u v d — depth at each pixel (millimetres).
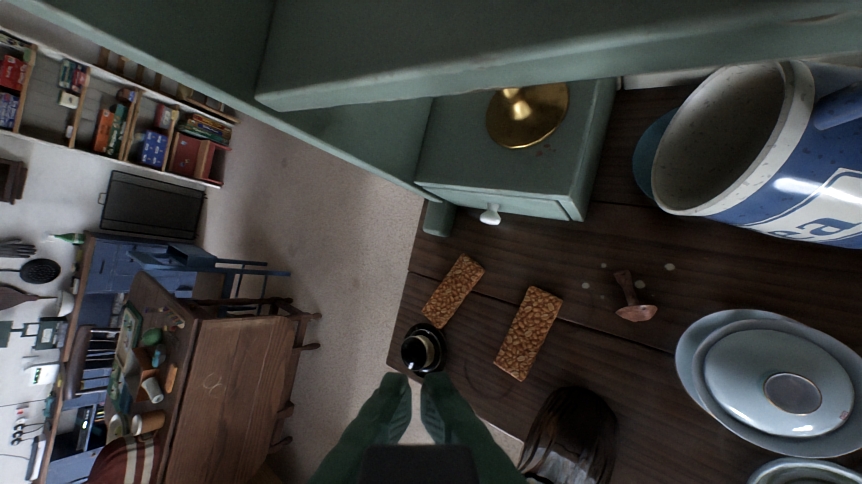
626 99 378
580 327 376
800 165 128
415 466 81
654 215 348
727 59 90
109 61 2534
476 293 458
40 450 2457
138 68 2630
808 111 123
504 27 115
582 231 387
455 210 485
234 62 213
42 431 2613
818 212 137
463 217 485
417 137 387
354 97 179
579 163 290
